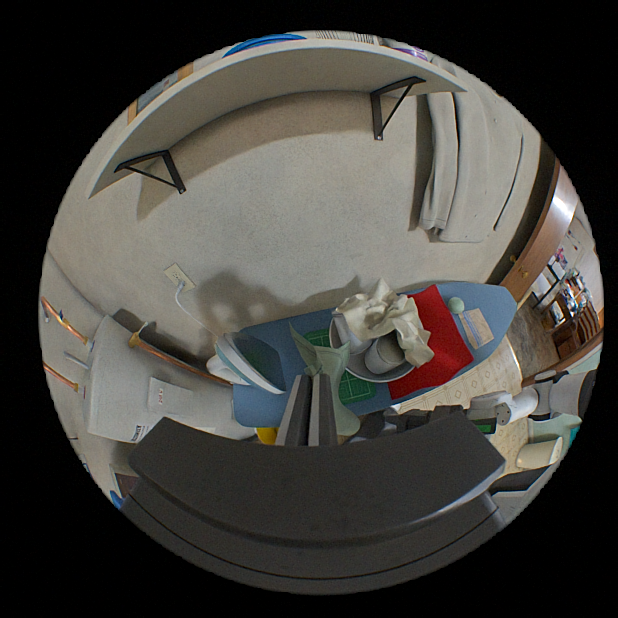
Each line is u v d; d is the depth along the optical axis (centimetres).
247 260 41.5
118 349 23.2
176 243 29.6
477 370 98.7
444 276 62.3
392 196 31.6
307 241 40.6
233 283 47.1
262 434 86.9
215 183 22.0
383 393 38.5
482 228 32.9
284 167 23.5
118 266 23.3
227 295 50.8
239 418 38.7
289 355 48.5
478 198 23.7
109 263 20.0
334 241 41.9
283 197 29.4
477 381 93.5
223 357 25.1
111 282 25.1
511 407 13.3
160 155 9.4
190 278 40.4
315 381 8.1
